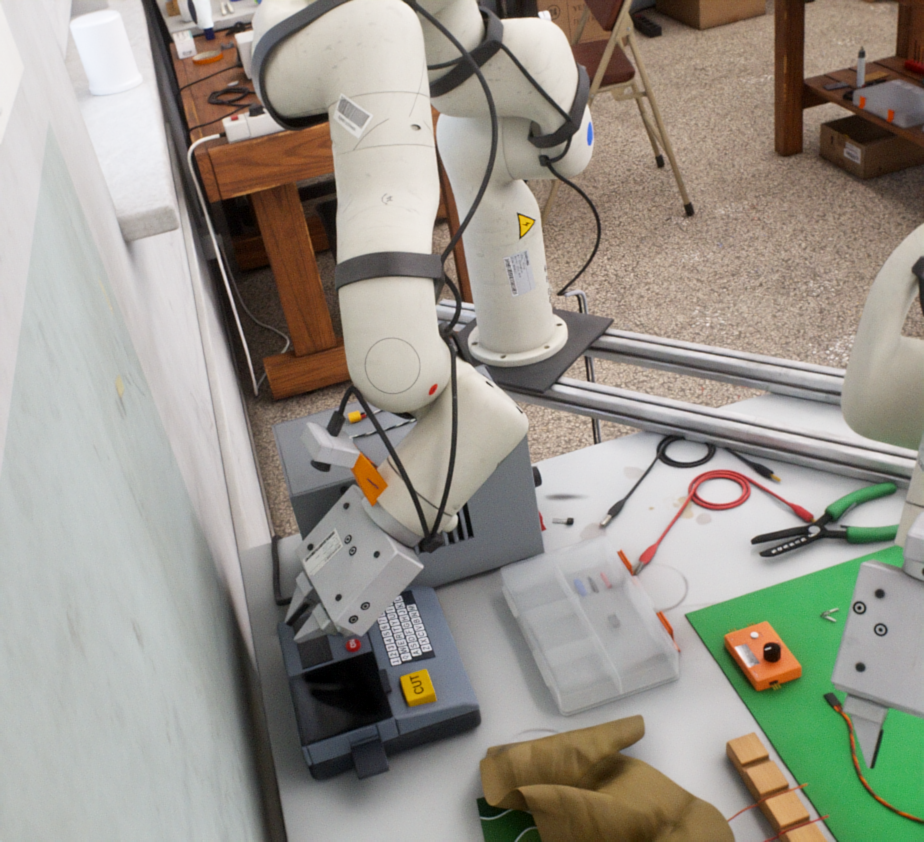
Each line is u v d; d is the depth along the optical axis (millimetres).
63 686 452
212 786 736
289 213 2656
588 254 3350
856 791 838
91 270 870
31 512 481
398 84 878
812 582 1025
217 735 822
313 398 2910
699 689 945
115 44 1538
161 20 4751
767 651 934
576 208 3641
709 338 2846
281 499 2561
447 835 865
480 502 1054
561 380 1325
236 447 2070
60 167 864
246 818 846
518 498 1064
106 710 511
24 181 693
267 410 2897
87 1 2064
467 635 1042
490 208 1258
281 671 1041
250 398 2961
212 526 1222
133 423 856
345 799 909
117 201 1198
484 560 1092
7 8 830
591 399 1285
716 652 973
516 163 1215
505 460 1036
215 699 865
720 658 967
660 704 938
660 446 1234
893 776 844
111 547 632
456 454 895
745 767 857
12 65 770
